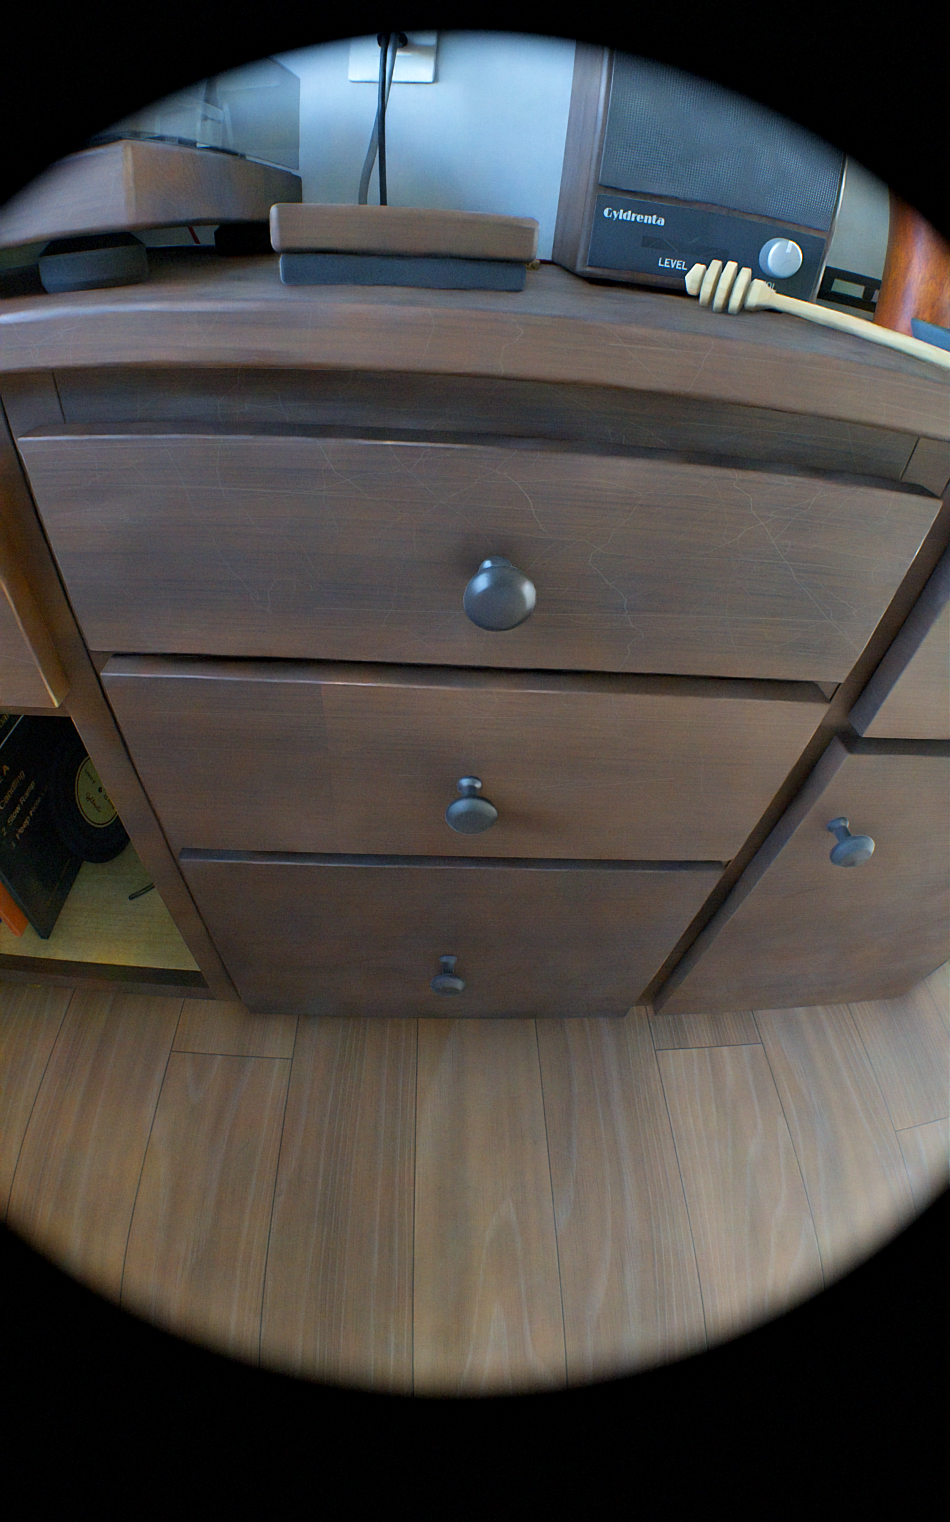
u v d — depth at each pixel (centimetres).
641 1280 56.1
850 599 27.8
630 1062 74.8
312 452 23.0
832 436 24.5
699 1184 63.9
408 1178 63.4
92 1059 69.5
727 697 32.2
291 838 39.7
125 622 28.0
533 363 20.1
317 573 26.5
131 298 18.9
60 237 19.1
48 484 23.2
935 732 34.2
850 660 30.4
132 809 40.7
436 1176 63.8
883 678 32.5
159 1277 52.6
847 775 36.7
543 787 36.7
